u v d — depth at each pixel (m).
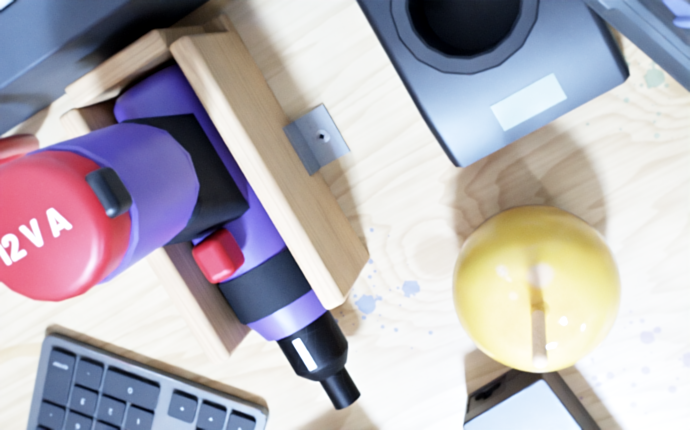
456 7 0.413
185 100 0.424
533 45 0.410
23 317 0.546
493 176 0.464
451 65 0.363
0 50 0.394
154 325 0.528
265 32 0.469
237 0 0.468
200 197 0.382
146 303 0.526
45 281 0.302
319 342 0.450
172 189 0.347
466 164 0.443
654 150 0.444
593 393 0.484
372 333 0.501
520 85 0.418
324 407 0.519
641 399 0.479
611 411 0.484
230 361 0.524
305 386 0.518
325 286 0.418
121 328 0.533
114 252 0.303
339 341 0.457
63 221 0.293
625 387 0.479
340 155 0.476
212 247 0.404
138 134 0.353
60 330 0.543
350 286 0.435
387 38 0.423
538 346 0.349
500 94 0.421
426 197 0.474
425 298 0.489
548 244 0.398
